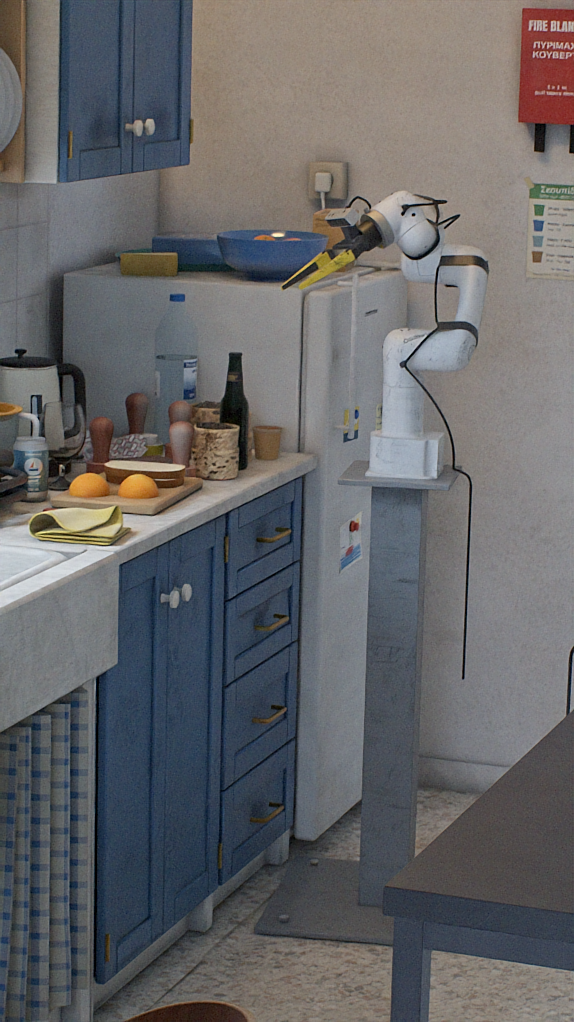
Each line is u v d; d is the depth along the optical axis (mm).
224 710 5097
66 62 4807
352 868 5527
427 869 2922
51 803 4378
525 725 6059
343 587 5637
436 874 2906
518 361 5917
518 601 6013
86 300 5570
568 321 5862
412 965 2879
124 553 4504
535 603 6001
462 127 5867
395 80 5901
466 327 5079
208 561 4955
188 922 5161
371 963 5022
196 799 5006
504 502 5984
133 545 4539
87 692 4420
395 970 2887
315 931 5149
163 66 5250
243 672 5170
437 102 5877
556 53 5721
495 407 5953
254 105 6023
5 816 4183
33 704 4171
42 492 4864
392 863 5274
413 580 5160
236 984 4898
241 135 6047
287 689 5441
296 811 5610
